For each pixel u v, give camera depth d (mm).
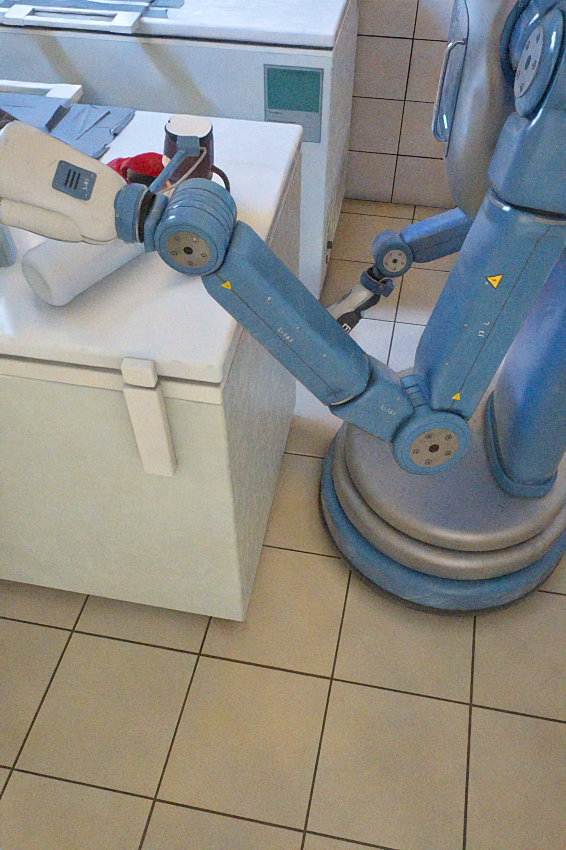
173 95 1827
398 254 1417
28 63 1834
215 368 924
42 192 714
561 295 1158
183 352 937
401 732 1440
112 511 1264
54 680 1512
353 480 1560
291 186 1317
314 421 1988
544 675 1515
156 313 989
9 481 1251
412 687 1500
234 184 1207
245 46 1700
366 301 1479
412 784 1377
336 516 1629
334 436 1794
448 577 1498
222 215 743
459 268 861
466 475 1517
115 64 1793
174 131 1050
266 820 1337
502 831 1323
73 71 1828
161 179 788
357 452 1559
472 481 1506
